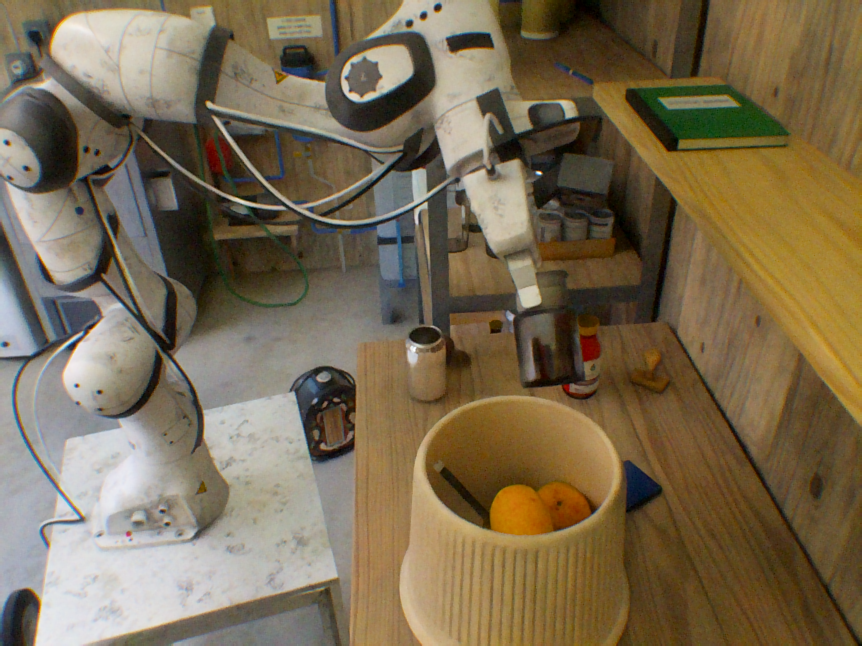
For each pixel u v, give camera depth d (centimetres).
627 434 116.1
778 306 62.8
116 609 107.2
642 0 146.6
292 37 277.8
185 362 281.4
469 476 93.6
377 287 322.0
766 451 107.9
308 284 306.1
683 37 118.7
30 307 279.3
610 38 156.0
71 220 90.1
